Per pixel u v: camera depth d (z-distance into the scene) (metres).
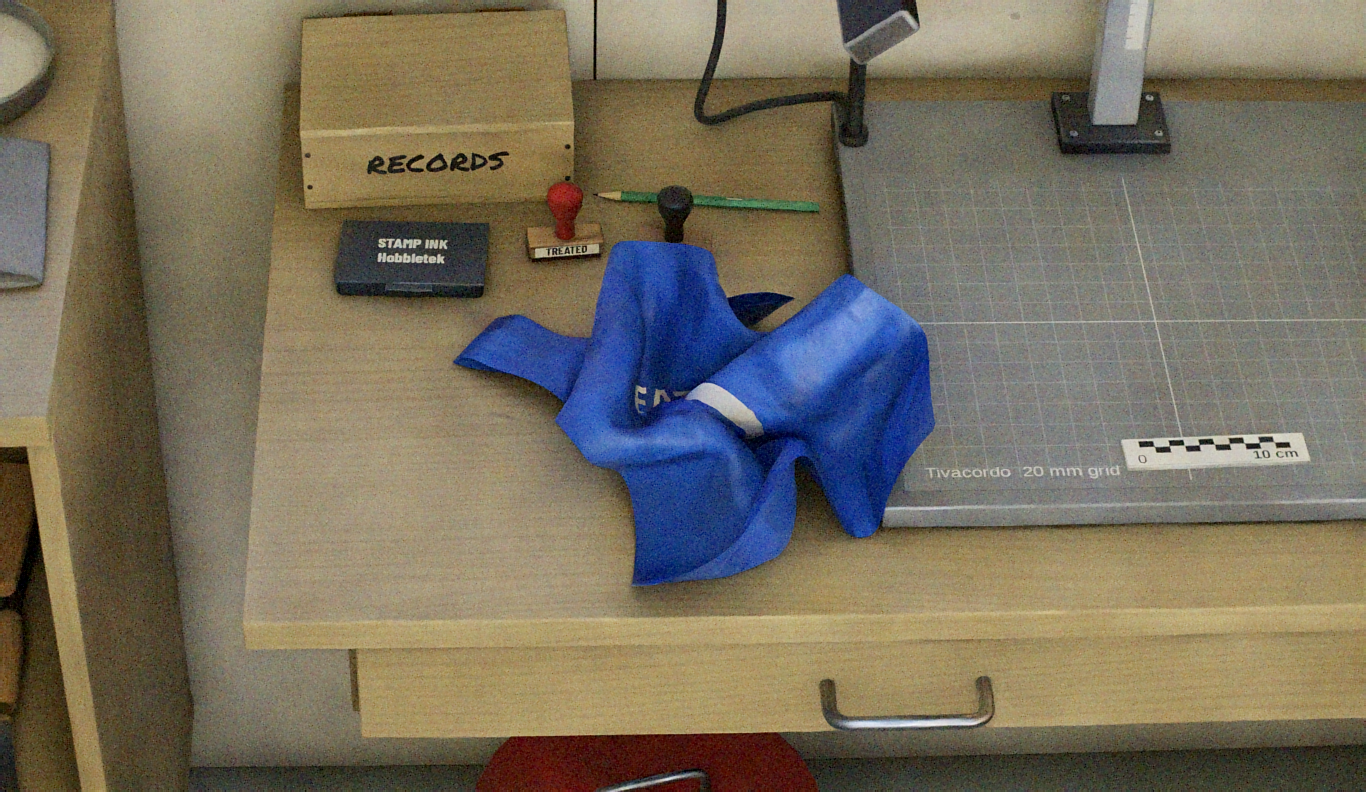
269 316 2.181
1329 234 2.243
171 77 2.368
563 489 2.067
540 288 2.211
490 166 2.254
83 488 2.133
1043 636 2.014
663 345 2.119
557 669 2.026
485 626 1.983
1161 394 2.115
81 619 2.112
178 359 2.554
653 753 2.483
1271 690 2.075
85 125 2.185
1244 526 2.060
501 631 1.986
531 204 2.277
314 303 2.192
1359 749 2.937
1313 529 2.059
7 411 1.973
